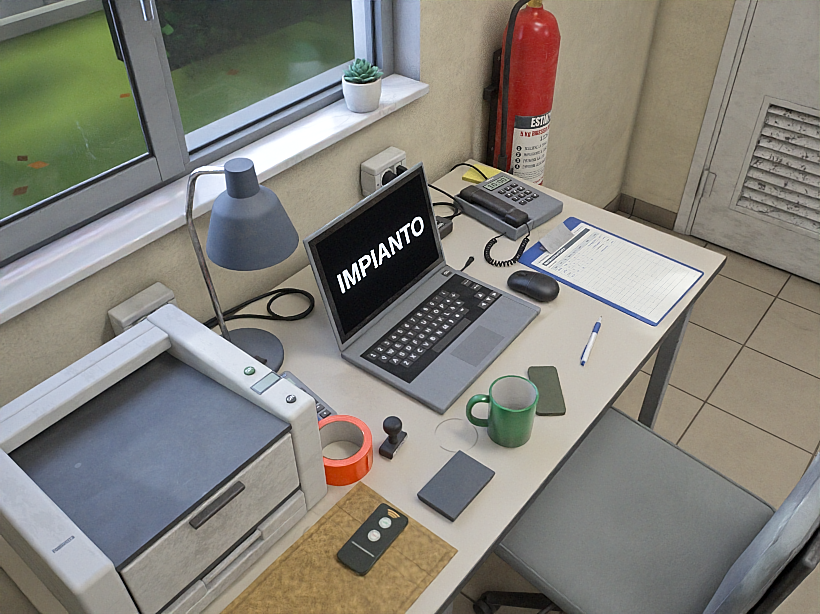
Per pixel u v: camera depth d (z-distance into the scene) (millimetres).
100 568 799
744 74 2473
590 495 1458
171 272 1309
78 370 1038
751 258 2822
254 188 1050
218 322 1321
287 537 1080
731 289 2678
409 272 1461
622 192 3037
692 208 2866
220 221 1054
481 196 1693
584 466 1513
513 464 1178
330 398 1291
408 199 1421
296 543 1067
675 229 2958
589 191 2758
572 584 1314
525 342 1396
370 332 1395
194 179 1115
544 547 1366
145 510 876
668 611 1273
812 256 2647
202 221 1317
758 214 2695
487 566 1845
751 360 2396
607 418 1614
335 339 1407
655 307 1463
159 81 1187
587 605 1288
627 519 1421
